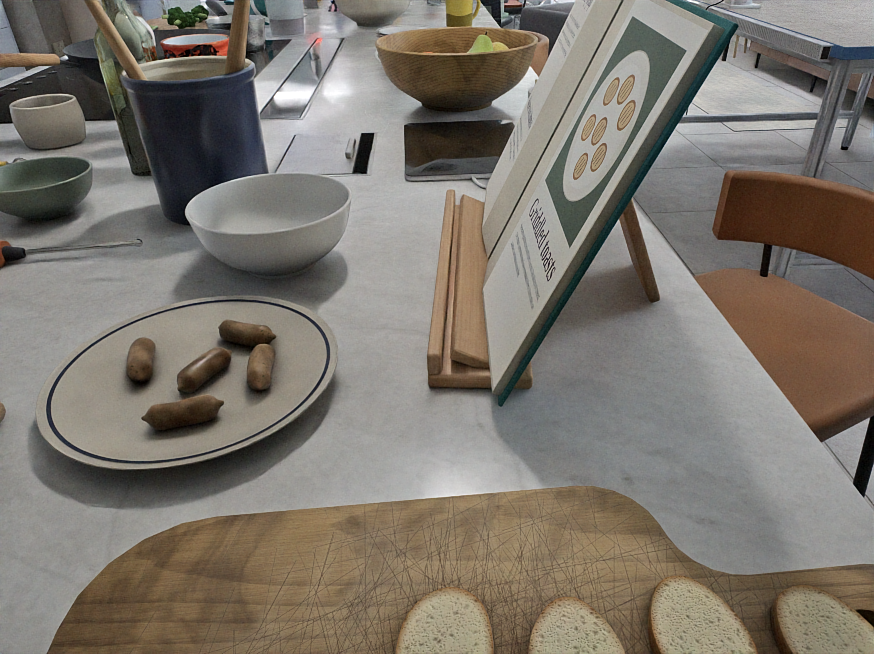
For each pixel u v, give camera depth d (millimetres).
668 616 280
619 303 555
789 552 338
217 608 297
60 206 717
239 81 655
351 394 457
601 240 352
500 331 446
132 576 313
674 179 3380
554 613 282
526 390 457
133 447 400
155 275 616
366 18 1926
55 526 362
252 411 431
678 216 2974
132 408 439
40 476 396
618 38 414
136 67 659
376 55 1421
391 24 1997
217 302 538
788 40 1972
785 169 3473
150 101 636
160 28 1873
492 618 290
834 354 935
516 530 331
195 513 368
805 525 352
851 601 294
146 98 636
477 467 394
